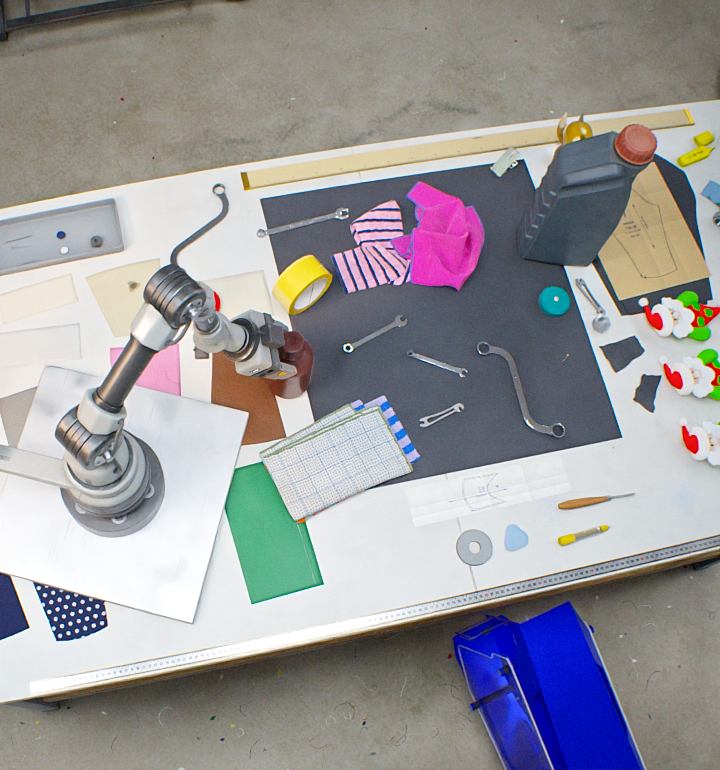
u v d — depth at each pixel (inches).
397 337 66.03
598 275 67.67
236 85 115.12
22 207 69.27
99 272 67.57
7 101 114.58
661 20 119.24
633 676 93.70
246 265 67.74
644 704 92.84
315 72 115.77
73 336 66.08
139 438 61.30
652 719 92.38
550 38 117.91
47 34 117.82
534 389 64.91
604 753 74.80
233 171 70.14
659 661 94.13
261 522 62.15
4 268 67.60
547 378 65.16
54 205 69.30
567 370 65.33
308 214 68.95
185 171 111.24
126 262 67.83
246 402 64.58
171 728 92.39
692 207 69.44
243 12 118.79
